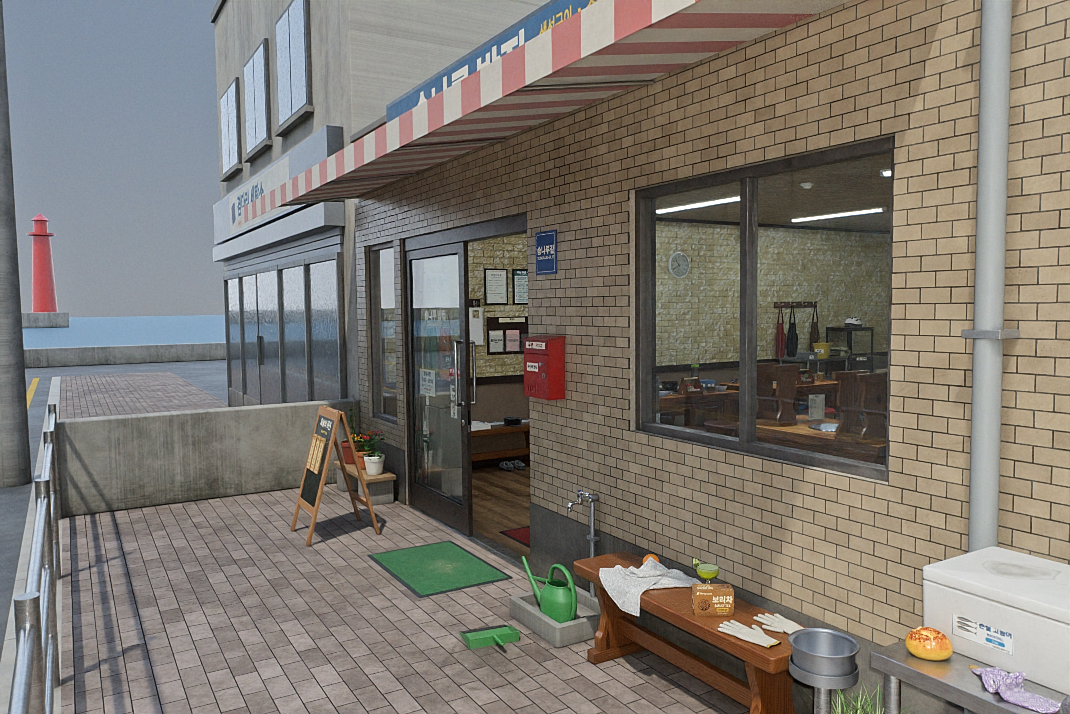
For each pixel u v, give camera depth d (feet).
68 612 13.836
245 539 18.096
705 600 9.767
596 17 7.247
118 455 20.748
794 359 31.584
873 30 8.490
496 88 8.939
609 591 11.057
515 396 26.356
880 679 8.738
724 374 31.171
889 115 8.371
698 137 10.871
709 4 7.922
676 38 9.222
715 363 30.807
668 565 11.785
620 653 11.811
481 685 10.999
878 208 26.600
